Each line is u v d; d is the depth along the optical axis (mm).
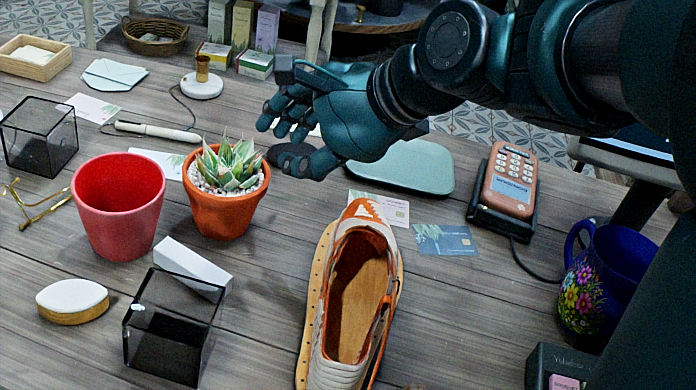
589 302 511
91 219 652
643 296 120
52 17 3367
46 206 789
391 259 530
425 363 565
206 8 3354
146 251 712
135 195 736
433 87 419
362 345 548
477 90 373
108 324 640
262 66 2271
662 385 104
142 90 992
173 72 1032
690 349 100
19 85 1029
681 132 117
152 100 967
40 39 1083
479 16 351
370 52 2885
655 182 513
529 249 667
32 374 596
